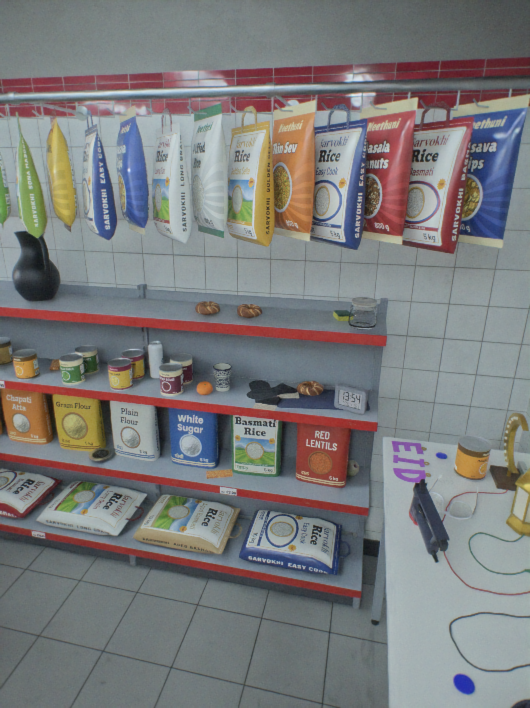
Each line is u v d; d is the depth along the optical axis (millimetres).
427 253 1874
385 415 2150
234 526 2421
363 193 1342
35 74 1982
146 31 1829
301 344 2097
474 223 1334
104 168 1484
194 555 2233
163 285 2179
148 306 2042
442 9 1599
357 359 2062
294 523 2287
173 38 1816
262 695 1766
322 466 2038
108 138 2004
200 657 1904
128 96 1518
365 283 1969
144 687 1790
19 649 1930
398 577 1164
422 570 1185
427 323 1967
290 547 2141
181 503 2421
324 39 1706
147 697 1756
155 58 1855
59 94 1564
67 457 2274
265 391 2046
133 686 1793
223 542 2238
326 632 2013
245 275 2074
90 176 1499
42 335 2396
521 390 1974
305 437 2028
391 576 1167
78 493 2490
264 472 2123
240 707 1725
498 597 1110
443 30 1618
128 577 2282
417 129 1376
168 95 1490
